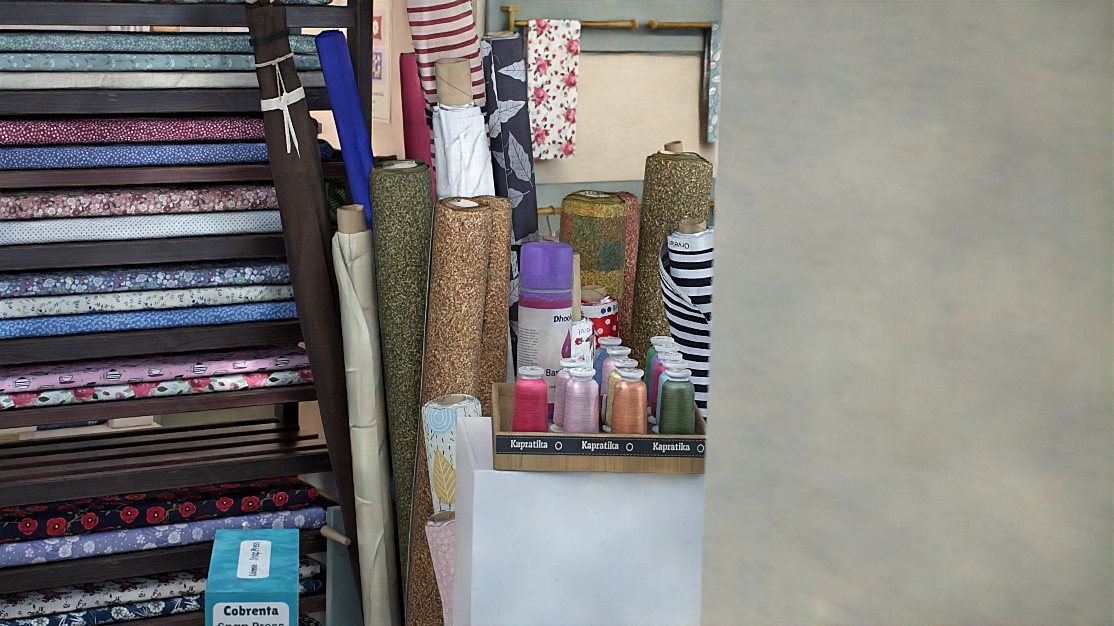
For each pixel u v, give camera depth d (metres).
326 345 2.983
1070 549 0.958
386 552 3.003
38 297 2.913
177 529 3.062
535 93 5.365
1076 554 0.955
